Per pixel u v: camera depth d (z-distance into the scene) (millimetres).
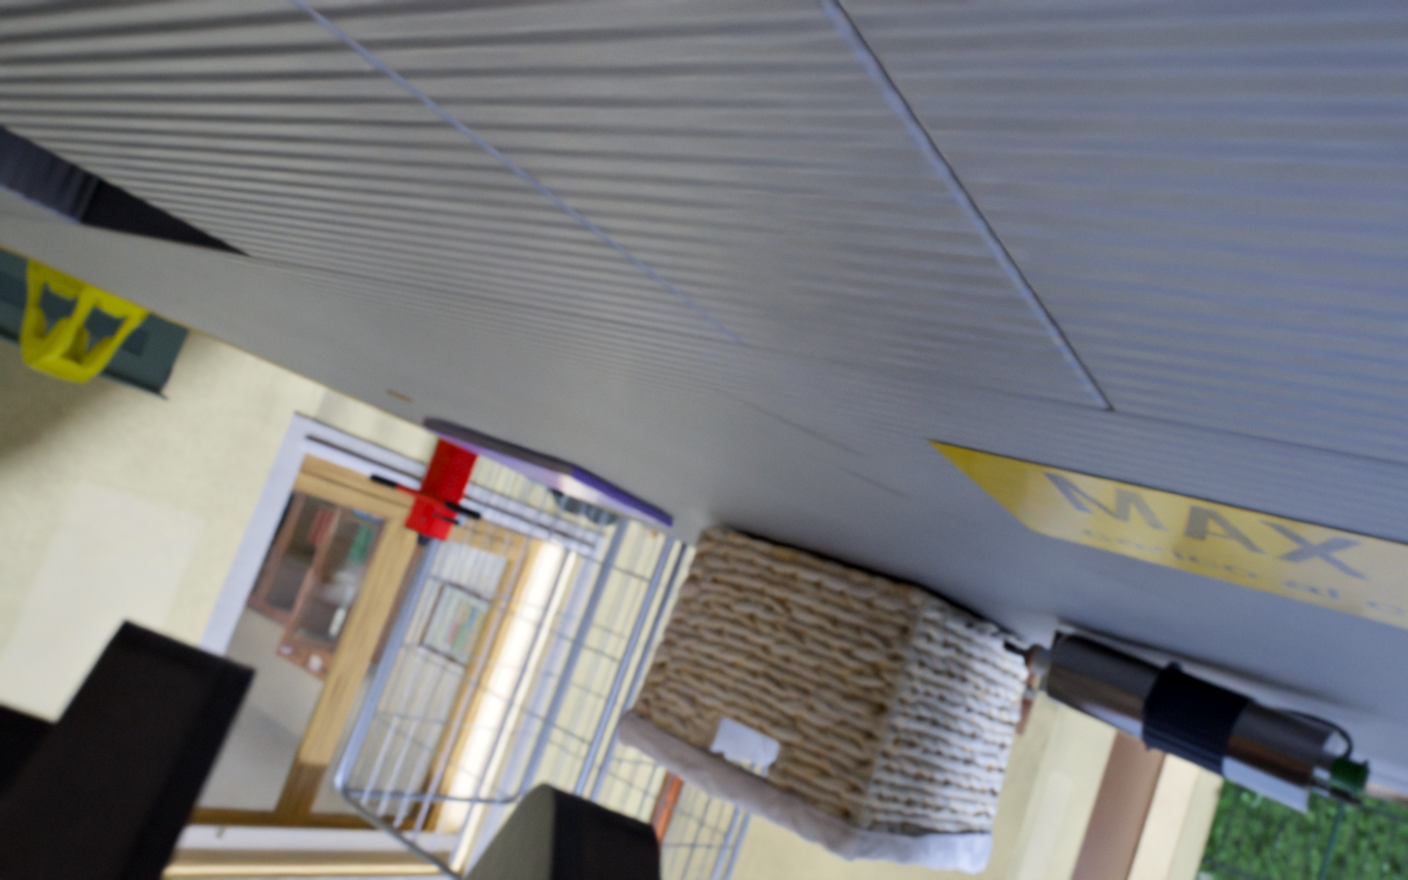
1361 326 150
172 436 2995
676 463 622
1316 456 210
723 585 925
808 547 868
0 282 2349
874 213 172
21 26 242
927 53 123
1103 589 495
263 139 261
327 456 3349
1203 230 140
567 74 163
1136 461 260
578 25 147
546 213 236
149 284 712
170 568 3072
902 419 306
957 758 893
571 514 3995
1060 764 4578
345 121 224
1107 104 120
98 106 288
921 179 155
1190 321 169
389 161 241
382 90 198
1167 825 7277
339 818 4068
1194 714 638
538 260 279
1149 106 117
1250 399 193
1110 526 345
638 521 1485
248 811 3755
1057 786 4614
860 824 785
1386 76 100
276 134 252
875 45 125
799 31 128
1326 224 128
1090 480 294
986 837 956
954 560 594
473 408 741
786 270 215
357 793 2791
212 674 50
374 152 238
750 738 1070
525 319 363
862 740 806
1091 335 190
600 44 150
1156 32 105
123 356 2576
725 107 155
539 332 377
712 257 224
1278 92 107
